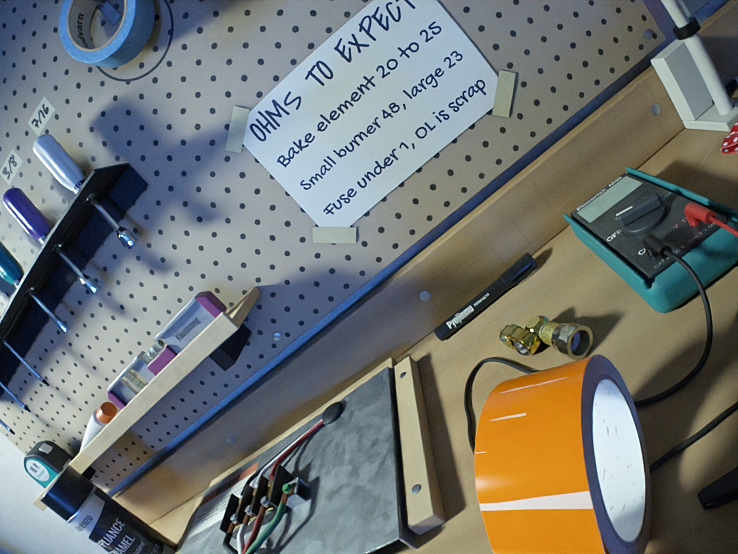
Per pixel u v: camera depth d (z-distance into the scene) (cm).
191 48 39.6
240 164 44.4
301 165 44.4
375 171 44.7
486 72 40.7
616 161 43.0
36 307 50.4
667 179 37.4
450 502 28.2
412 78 41.1
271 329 51.6
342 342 51.1
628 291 31.1
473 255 47.1
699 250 23.9
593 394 16.2
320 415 49.6
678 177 36.2
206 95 41.5
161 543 48.2
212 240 47.5
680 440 19.2
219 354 44.3
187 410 56.6
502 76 40.8
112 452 60.4
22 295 44.6
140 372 47.9
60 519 72.6
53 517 72.6
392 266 51.2
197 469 59.7
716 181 31.3
